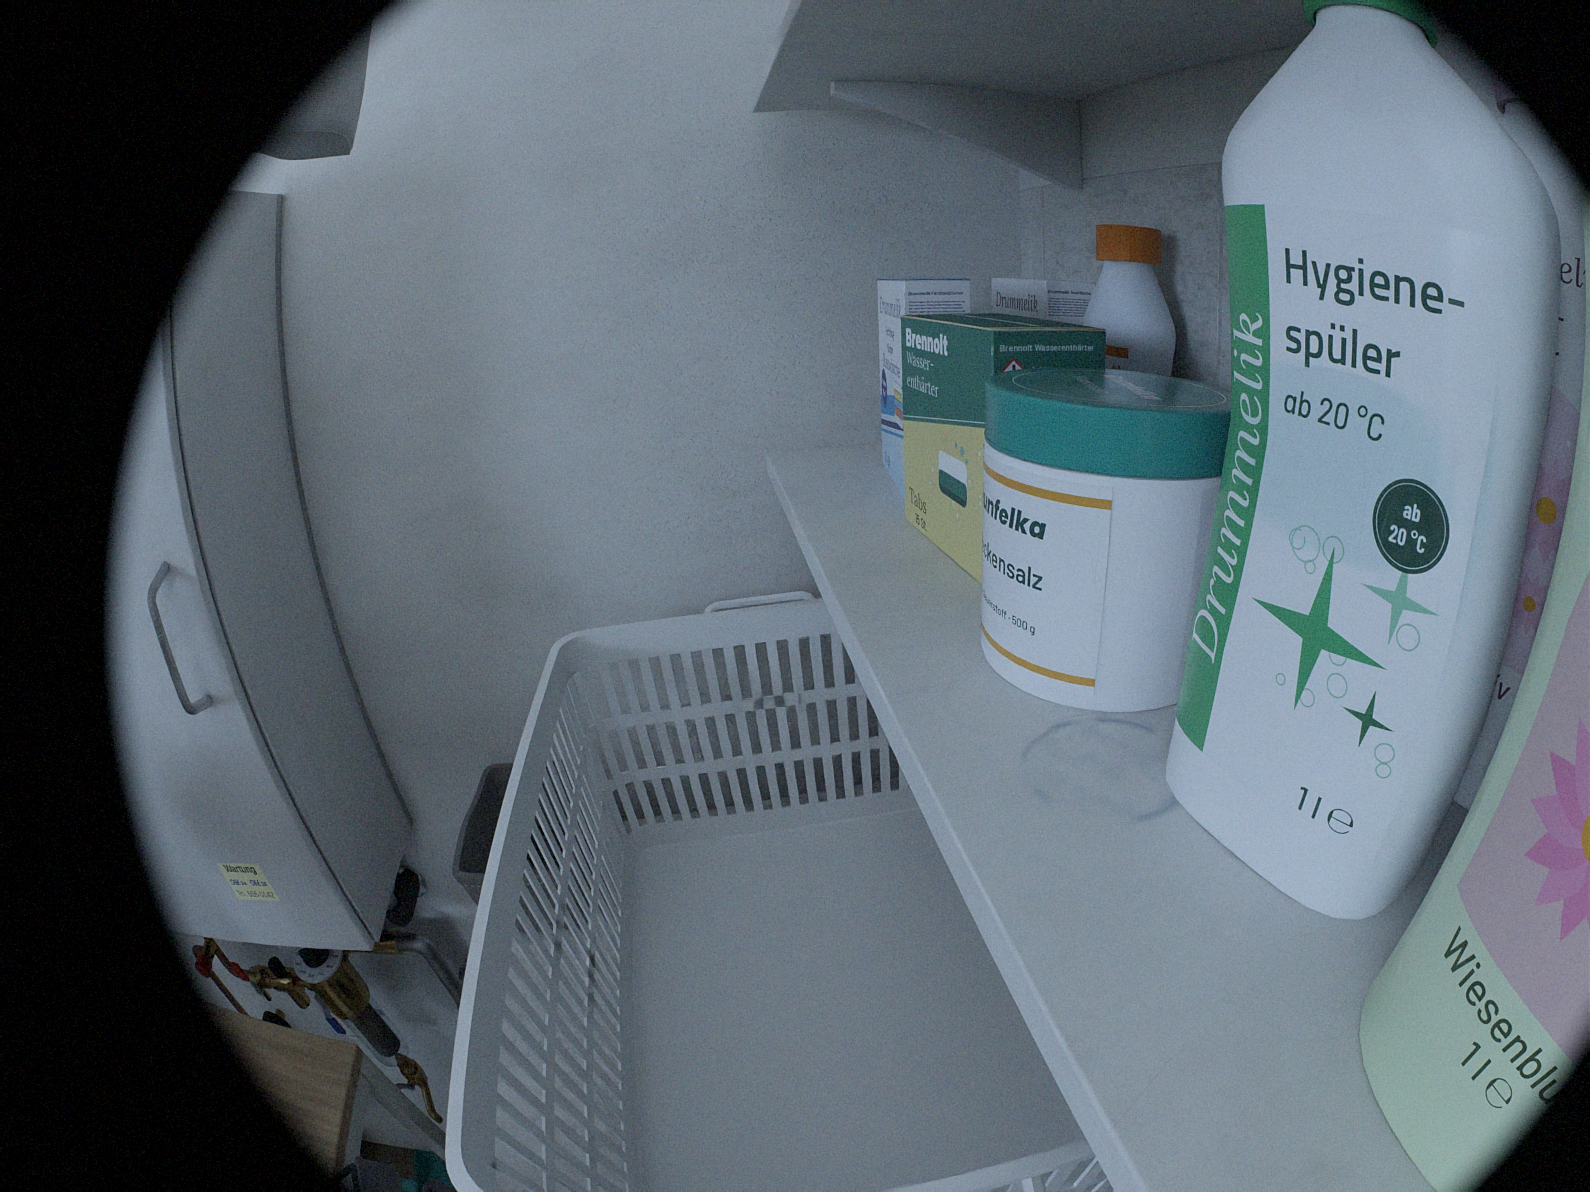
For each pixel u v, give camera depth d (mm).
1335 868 165
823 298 615
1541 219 85
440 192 460
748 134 528
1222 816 200
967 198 606
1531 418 107
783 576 718
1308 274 135
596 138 489
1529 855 84
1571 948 68
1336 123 110
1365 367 130
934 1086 465
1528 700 93
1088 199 507
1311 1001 147
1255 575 176
